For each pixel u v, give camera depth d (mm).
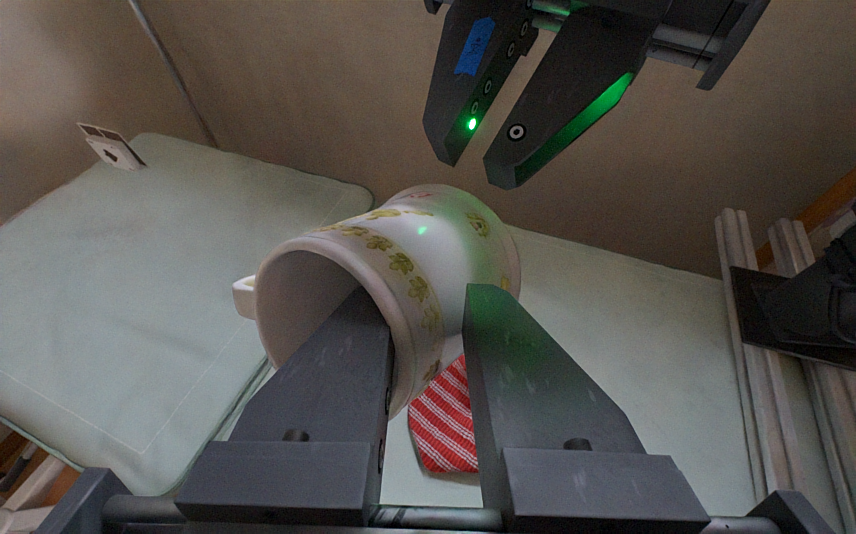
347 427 83
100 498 72
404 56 929
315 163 1391
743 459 405
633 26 140
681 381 458
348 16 907
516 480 67
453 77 162
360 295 128
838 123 693
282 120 1282
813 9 595
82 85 989
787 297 437
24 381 495
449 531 66
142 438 444
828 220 617
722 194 879
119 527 77
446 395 452
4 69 847
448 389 456
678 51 148
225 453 71
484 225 175
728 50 132
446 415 438
